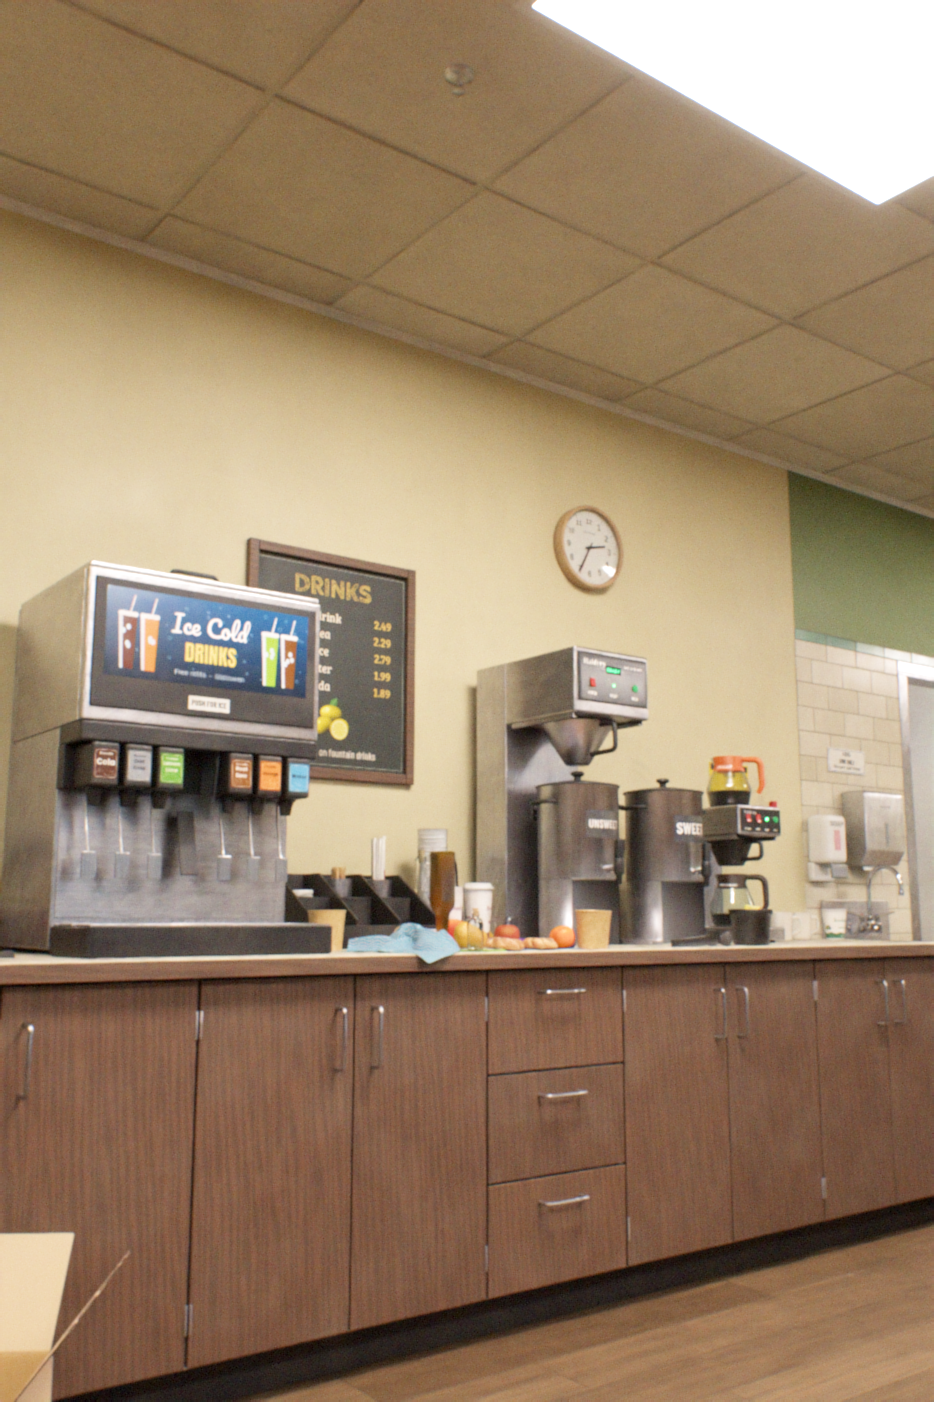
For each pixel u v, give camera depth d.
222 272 3.608
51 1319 1.984
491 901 3.552
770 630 4.936
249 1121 2.557
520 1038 3.009
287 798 2.920
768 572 4.977
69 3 2.555
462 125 2.938
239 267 3.587
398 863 3.722
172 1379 2.470
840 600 5.246
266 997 2.617
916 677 5.501
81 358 3.322
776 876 4.762
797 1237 3.627
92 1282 2.325
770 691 4.886
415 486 3.950
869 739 5.239
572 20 2.526
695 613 4.679
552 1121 3.035
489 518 4.120
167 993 2.487
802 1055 3.627
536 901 3.759
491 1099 2.933
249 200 3.249
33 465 3.203
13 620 3.119
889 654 5.405
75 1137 2.341
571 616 4.288
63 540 3.225
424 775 3.822
